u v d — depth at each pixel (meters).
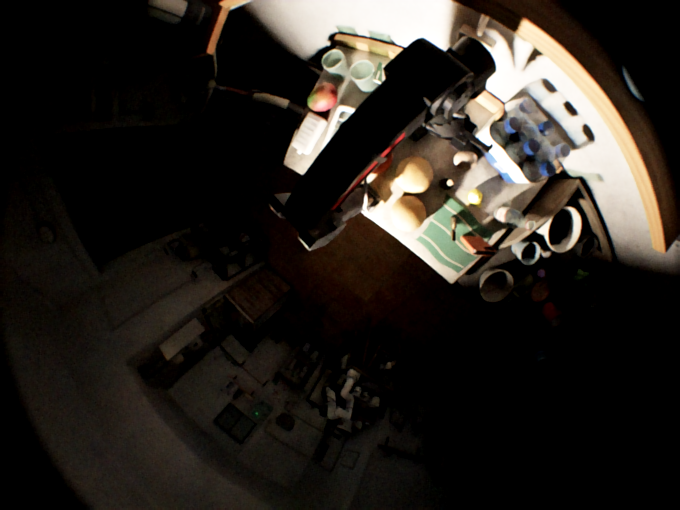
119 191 1.535
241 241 2.096
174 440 0.546
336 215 0.252
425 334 1.794
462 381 1.872
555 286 0.348
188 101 0.624
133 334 0.834
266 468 1.344
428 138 0.387
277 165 1.604
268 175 1.714
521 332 0.497
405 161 0.418
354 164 0.140
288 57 0.511
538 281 0.393
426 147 0.404
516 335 0.529
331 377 2.600
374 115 0.111
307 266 2.102
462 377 1.837
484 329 1.401
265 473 1.277
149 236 1.364
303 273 2.194
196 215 1.979
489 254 0.343
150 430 0.476
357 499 0.722
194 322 1.438
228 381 1.992
